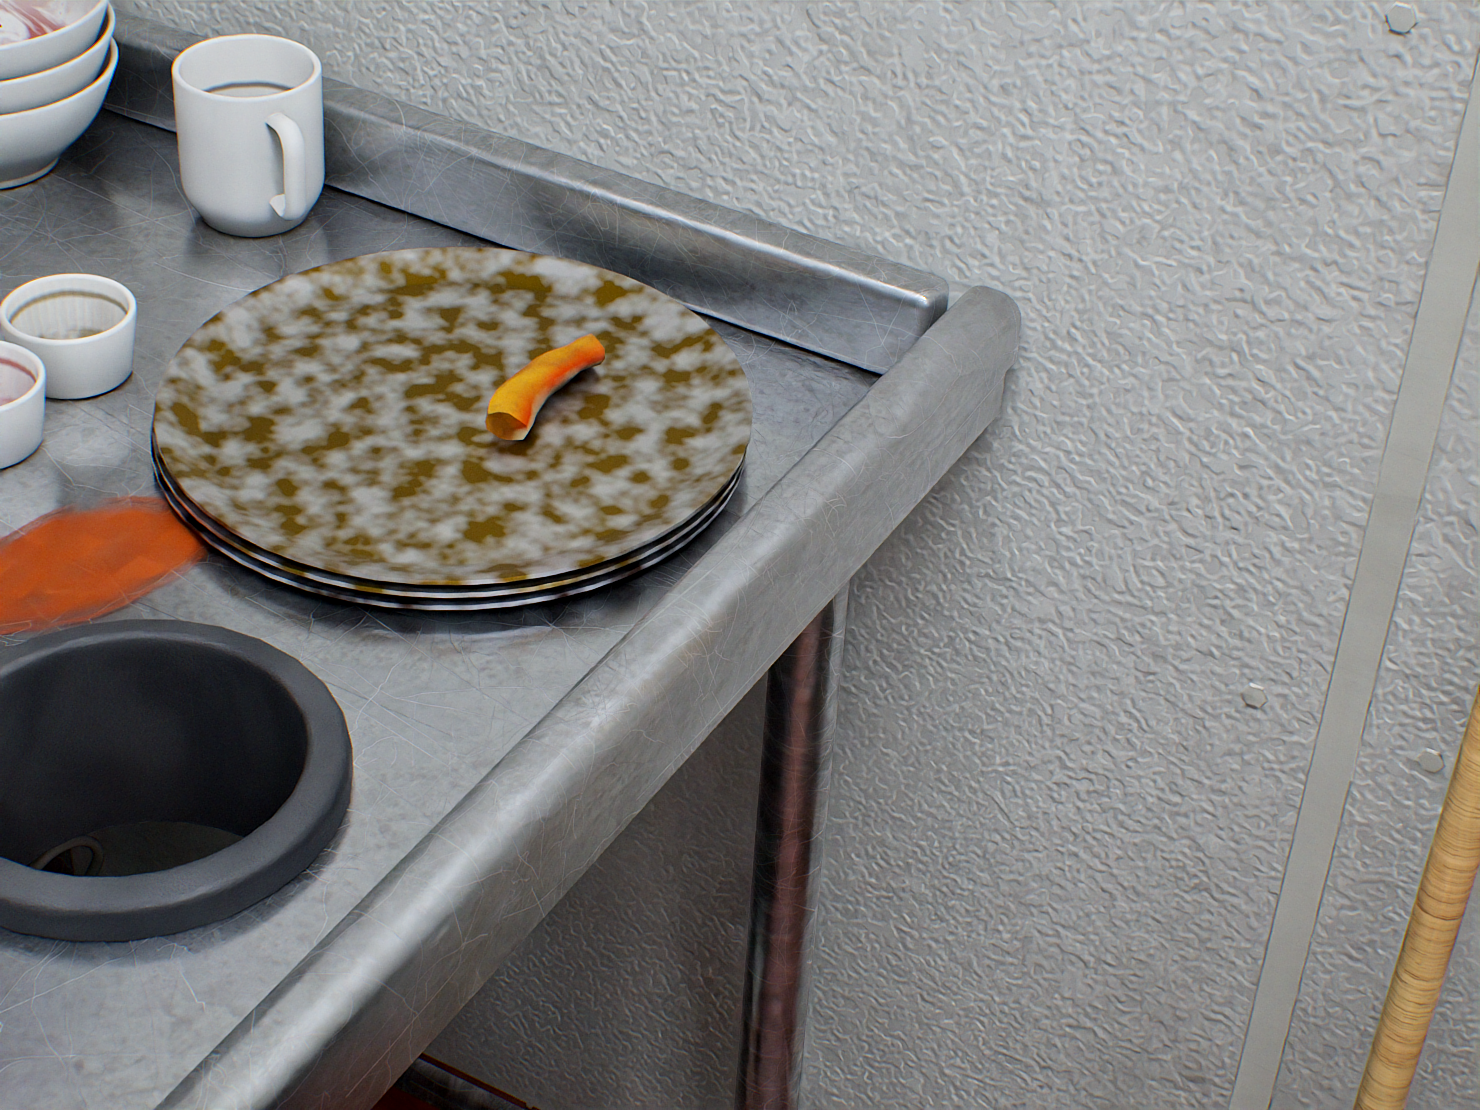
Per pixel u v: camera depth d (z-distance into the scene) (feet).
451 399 4.450
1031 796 5.161
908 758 5.274
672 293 4.799
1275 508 4.552
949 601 5.019
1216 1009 5.197
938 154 4.536
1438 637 4.518
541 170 4.824
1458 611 4.473
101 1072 3.280
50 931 3.453
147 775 4.024
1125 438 4.635
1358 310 4.286
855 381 4.655
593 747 3.558
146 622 3.908
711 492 4.227
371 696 3.890
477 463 4.305
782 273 4.652
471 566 4.077
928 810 5.317
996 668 5.043
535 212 4.865
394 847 3.635
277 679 3.818
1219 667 4.780
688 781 5.625
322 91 5.016
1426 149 4.090
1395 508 4.425
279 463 4.277
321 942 3.228
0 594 4.031
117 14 5.232
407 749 3.802
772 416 4.551
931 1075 5.704
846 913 5.585
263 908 3.528
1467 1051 4.936
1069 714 5.010
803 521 3.997
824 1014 5.778
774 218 4.777
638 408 4.457
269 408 4.401
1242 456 4.533
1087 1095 5.496
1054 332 4.599
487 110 4.984
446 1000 3.412
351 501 4.204
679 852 5.751
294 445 4.320
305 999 3.140
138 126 5.264
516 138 4.983
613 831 3.728
